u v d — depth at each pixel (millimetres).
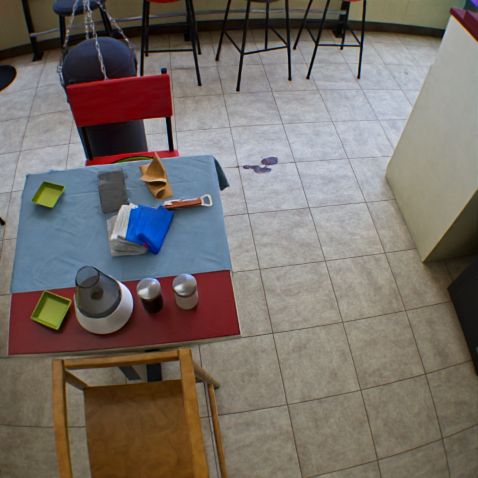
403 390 1675
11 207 2081
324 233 2102
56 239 1137
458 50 1486
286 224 2119
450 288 1913
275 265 1987
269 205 2178
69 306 1031
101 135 1705
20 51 2847
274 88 2716
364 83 2826
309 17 3107
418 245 2057
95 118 1523
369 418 1605
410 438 1554
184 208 1220
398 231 2135
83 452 1456
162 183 1259
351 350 1772
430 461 1490
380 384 1689
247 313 1846
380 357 1758
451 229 1787
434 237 1899
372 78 2870
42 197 1208
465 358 1758
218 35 3059
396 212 2204
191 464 1034
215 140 2415
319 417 1605
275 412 1611
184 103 2584
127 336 1000
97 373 1649
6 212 2062
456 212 1700
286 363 1729
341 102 2682
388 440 1551
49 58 2848
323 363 1735
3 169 2225
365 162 2392
